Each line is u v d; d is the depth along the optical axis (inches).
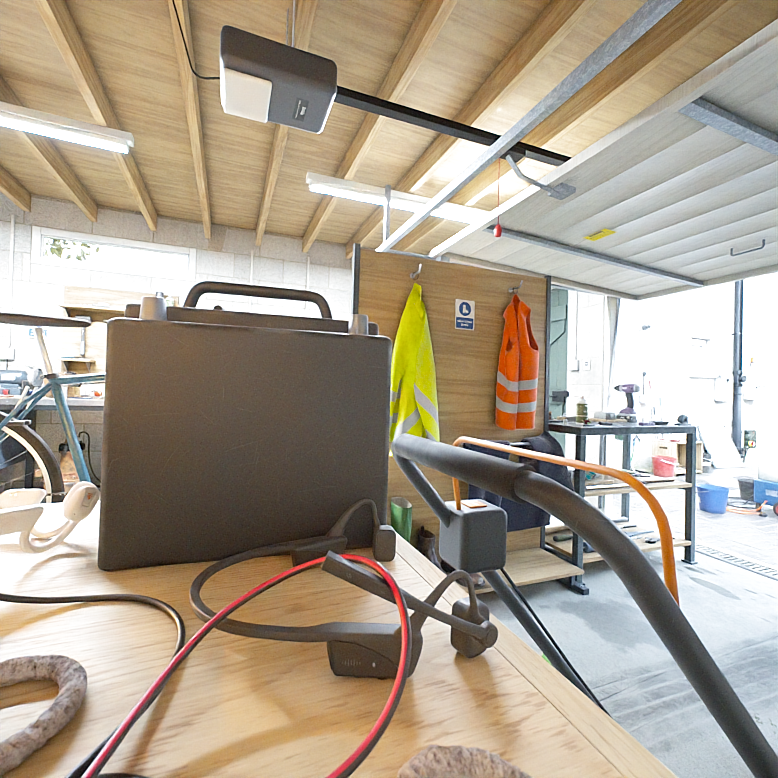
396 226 141.98
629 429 90.61
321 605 9.26
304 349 12.07
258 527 11.61
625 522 111.28
